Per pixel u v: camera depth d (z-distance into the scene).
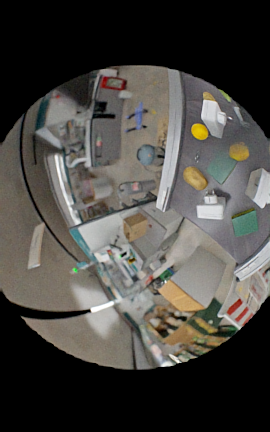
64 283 1.756
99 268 5.252
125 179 2.410
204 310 0.711
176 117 0.172
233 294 0.144
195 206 0.318
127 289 5.645
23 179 0.756
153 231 1.098
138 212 1.249
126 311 4.511
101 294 4.611
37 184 1.845
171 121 0.200
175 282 0.758
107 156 1.960
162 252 1.400
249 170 0.080
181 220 1.256
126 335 1.737
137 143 1.463
